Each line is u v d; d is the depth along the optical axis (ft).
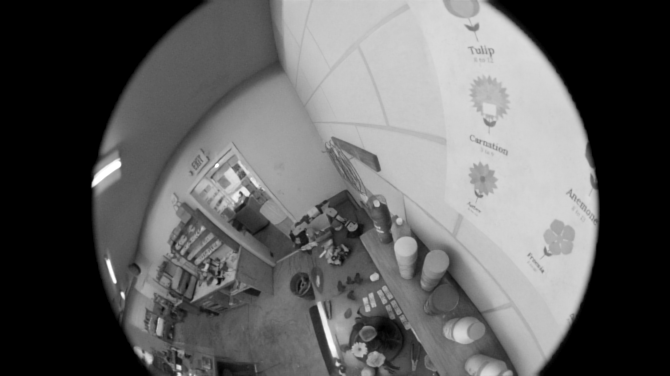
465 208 0.656
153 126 0.937
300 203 6.747
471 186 0.551
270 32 1.276
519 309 0.313
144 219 2.992
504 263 0.469
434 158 0.758
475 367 0.336
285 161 5.381
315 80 1.696
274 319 5.832
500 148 0.302
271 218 7.961
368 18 0.304
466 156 0.497
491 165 0.382
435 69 0.346
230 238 6.244
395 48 0.402
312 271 3.837
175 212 4.157
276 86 3.559
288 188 6.101
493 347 0.435
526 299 0.272
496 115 0.245
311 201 6.894
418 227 1.546
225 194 15.397
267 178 5.492
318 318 5.302
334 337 2.376
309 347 4.383
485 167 0.419
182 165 3.443
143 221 2.969
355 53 0.649
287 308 6.137
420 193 1.151
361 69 0.756
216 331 5.790
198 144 3.436
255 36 1.160
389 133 1.064
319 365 3.667
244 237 7.056
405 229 1.255
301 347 4.443
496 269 0.544
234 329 5.768
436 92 0.440
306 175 6.056
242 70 2.267
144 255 3.548
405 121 0.791
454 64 0.247
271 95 3.701
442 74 0.327
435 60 0.297
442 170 0.747
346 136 2.215
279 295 6.868
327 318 2.735
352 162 2.908
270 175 5.471
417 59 0.372
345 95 1.278
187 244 4.868
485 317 0.697
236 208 10.288
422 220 1.364
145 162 1.374
